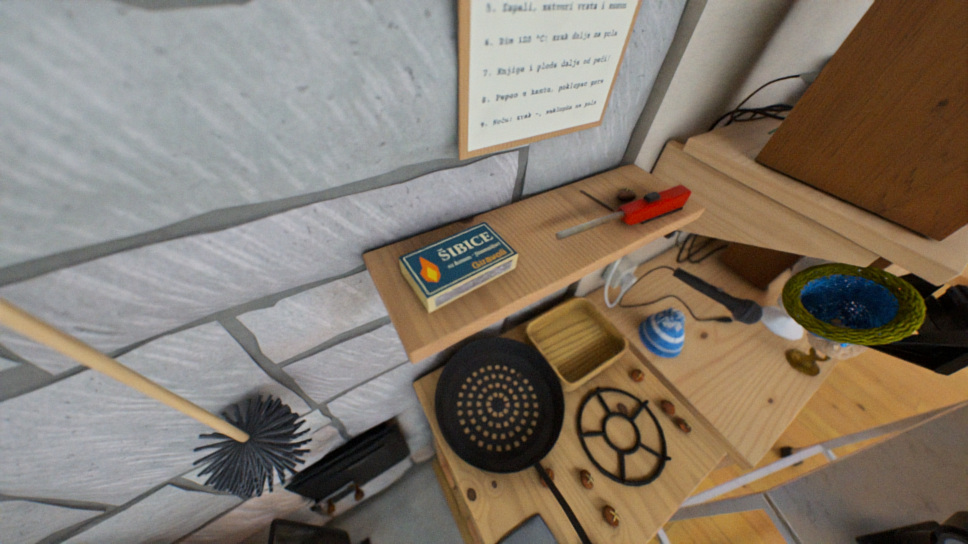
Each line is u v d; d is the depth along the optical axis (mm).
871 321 489
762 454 657
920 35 333
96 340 280
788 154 453
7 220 203
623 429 633
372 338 518
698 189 562
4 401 287
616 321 857
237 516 671
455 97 308
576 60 347
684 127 589
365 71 256
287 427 398
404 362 652
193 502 553
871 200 407
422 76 278
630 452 599
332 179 315
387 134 302
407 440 989
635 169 550
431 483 1195
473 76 295
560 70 344
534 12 287
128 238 260
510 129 360
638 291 937
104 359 229
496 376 685
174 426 396
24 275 240
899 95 358
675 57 459
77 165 202
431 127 319
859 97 381
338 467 714
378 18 243
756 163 491
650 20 388
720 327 870
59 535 441
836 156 416
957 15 312
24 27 167
